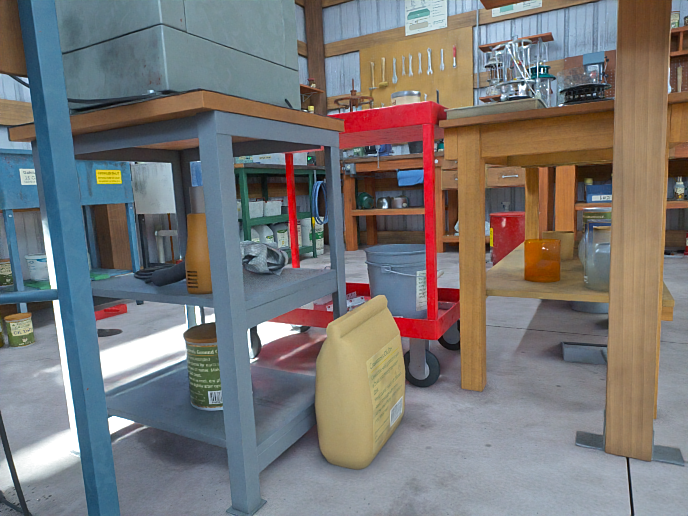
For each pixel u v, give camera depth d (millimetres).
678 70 3798
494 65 4405
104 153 1238
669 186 4022
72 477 1078
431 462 1066
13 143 2713
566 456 1063
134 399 1197
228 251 850
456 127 1335
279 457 1117
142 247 3263
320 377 1036
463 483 985
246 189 3579
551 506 903
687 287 2577
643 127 943
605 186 3977
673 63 3839
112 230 3080
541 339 1853
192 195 975
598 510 885
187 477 1056
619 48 943
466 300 1394
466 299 1393
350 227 4804
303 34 5287
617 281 1005
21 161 2224
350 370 1004
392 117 1341
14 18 571
